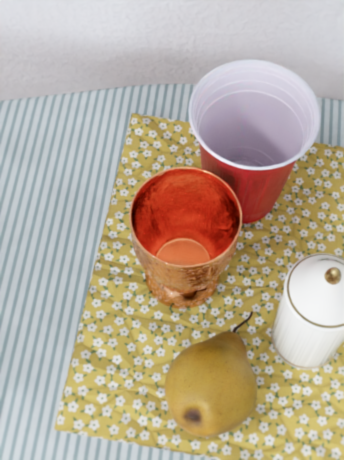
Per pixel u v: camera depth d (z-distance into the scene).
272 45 0.764
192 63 0.802
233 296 0.641
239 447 0.586
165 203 0.614
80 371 0.608
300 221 0.676
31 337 0.620
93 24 0.768
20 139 0.705
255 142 0.678
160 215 0.620
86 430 0.588
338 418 0.598
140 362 0.613
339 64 0.777
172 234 0.637
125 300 0.637
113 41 0.786
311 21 0.730
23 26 0.782
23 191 0.680
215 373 0.548
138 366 0.612
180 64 0.805
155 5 0.735
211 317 0.632
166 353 0.617
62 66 0.830
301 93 0.604
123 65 0.817
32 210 0.672
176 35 0.768
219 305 0.637
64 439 0.584
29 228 0.664
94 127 0.713
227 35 0.759
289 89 0.612
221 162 0.578
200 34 0.763
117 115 0.720
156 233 0.626
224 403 0.543
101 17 0.758
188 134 0.713
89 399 0.598
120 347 0.618
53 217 0.670
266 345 0.623
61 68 0.833
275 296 0.643
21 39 0.800
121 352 0.616
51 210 0.673
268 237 0.668
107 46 0.794
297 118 0.618
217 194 0.596
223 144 0.676
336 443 0.590
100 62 0.817
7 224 0.665
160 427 0.590
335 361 0.619
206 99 0.610
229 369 0.552
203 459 0.581
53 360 0.612
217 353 0.560
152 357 0.615
